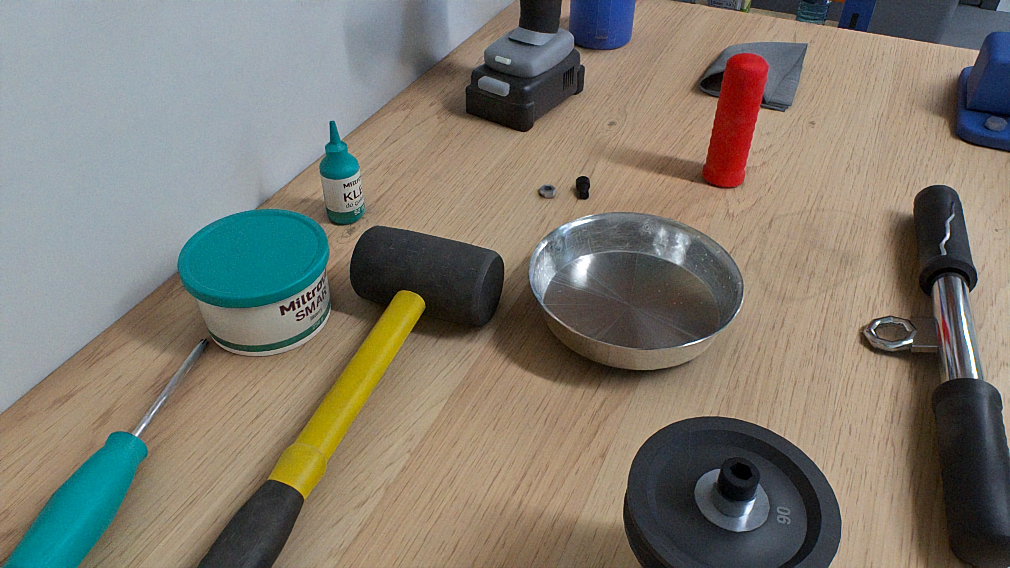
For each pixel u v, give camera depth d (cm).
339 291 58.9
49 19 45.7
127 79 51.9
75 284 52.7
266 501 41.5
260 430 48.7
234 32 59.7
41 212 48.8
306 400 50.6
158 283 59.8
